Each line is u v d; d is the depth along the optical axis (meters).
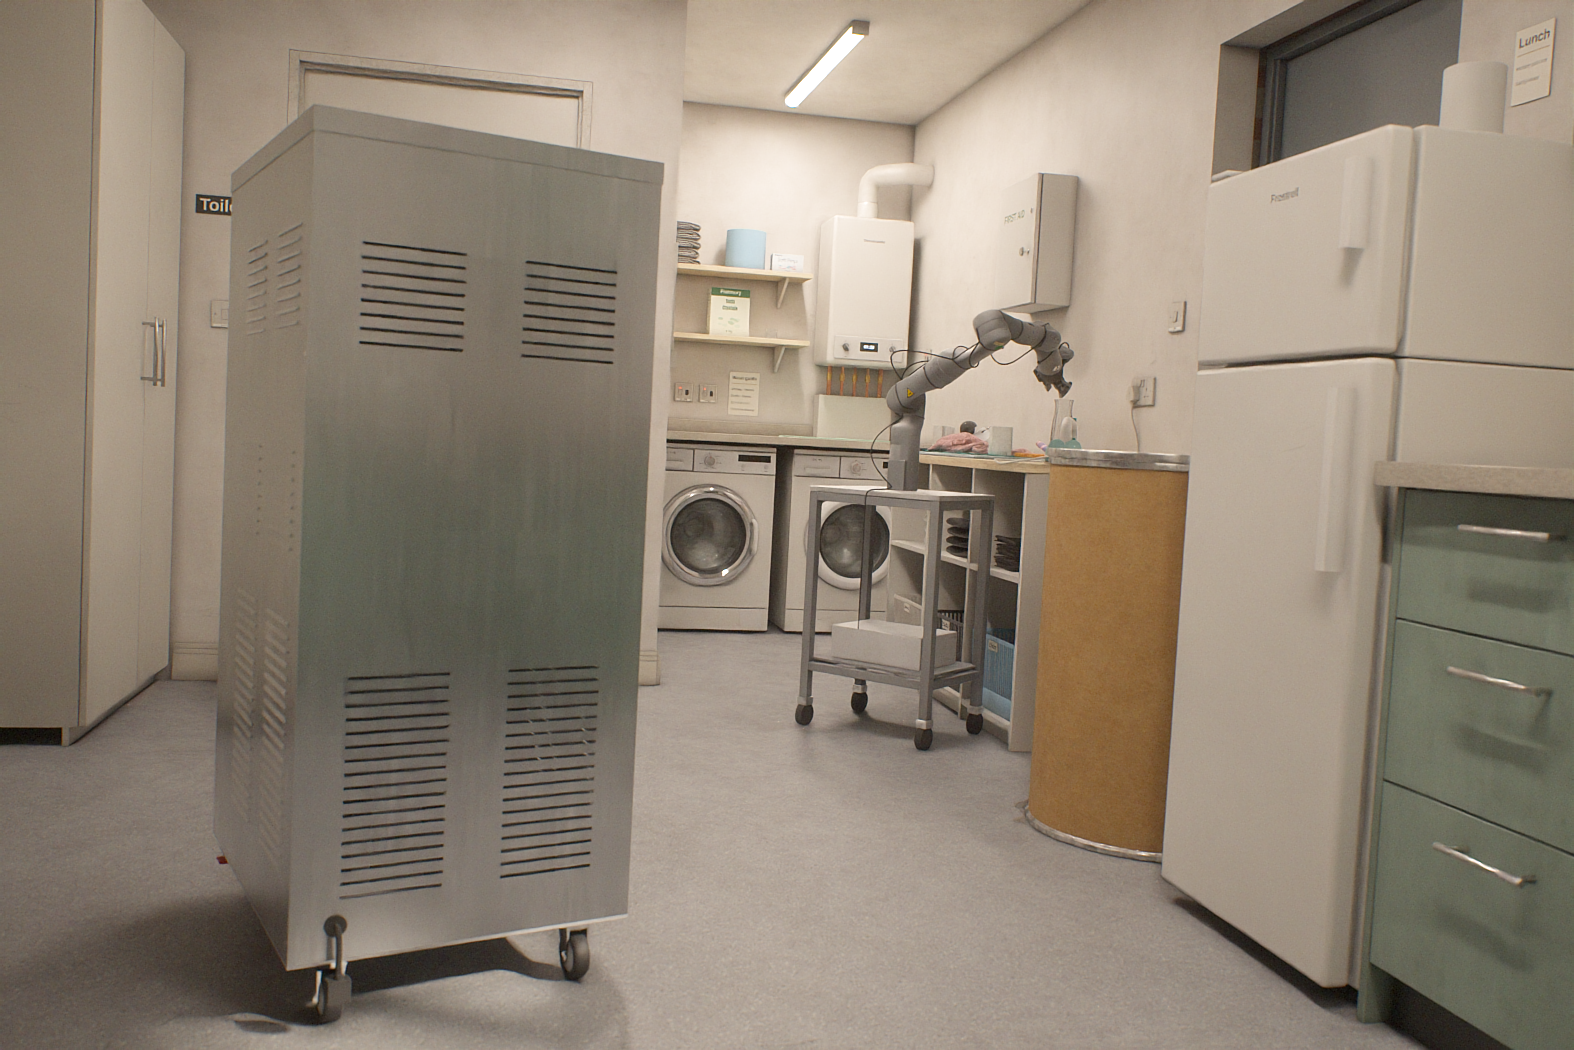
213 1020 1.952
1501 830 1.879
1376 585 2.157
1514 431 2.192
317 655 1.880
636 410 2.108
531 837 2.069
